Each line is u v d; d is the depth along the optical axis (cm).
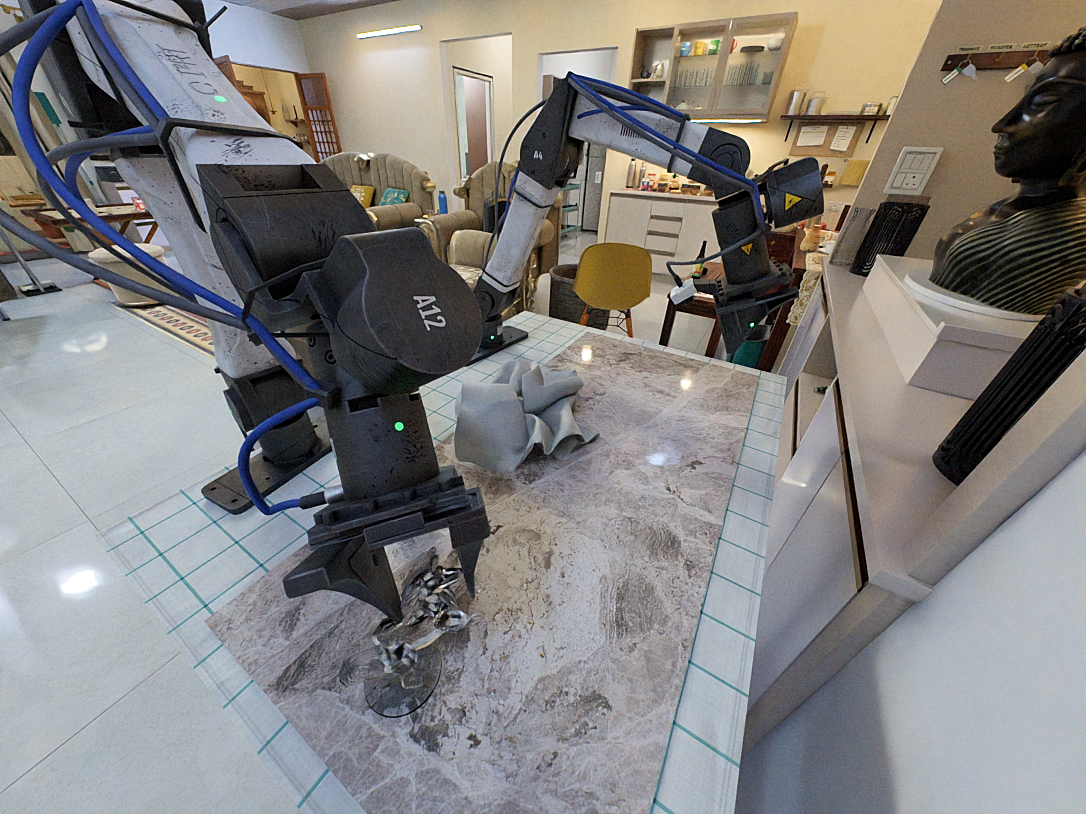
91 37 19.8
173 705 93.9
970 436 46.4
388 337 15.4
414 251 16.8
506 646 32.3
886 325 89.5
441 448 53.4
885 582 37.7
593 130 51.6
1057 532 26.1
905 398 65.1
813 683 49.8
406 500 19.8
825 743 43.8
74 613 111.2
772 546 87.8
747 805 57.6
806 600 58.3
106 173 421.2
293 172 22.1
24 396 202.4
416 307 16.4
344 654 31.4
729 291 53.3
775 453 55.1
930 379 67.1
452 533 19.4
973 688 28.1
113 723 90.5
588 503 45.9
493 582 37.1
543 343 84.3
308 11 514.9
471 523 19.6
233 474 46.9
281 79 625.2
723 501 46.8
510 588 36.6
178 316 299.0
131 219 325.1
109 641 105.3
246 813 79.1
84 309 306.6
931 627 34.3
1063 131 63.5
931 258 143.1
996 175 126.0
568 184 593.3
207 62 23.7
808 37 310.4
